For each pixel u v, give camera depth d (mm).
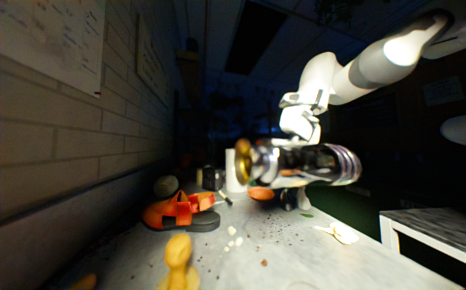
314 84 317
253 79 2589
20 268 172
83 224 265
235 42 1644
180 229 325
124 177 406
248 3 1193
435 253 826
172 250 168
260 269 219
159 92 760
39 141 207
